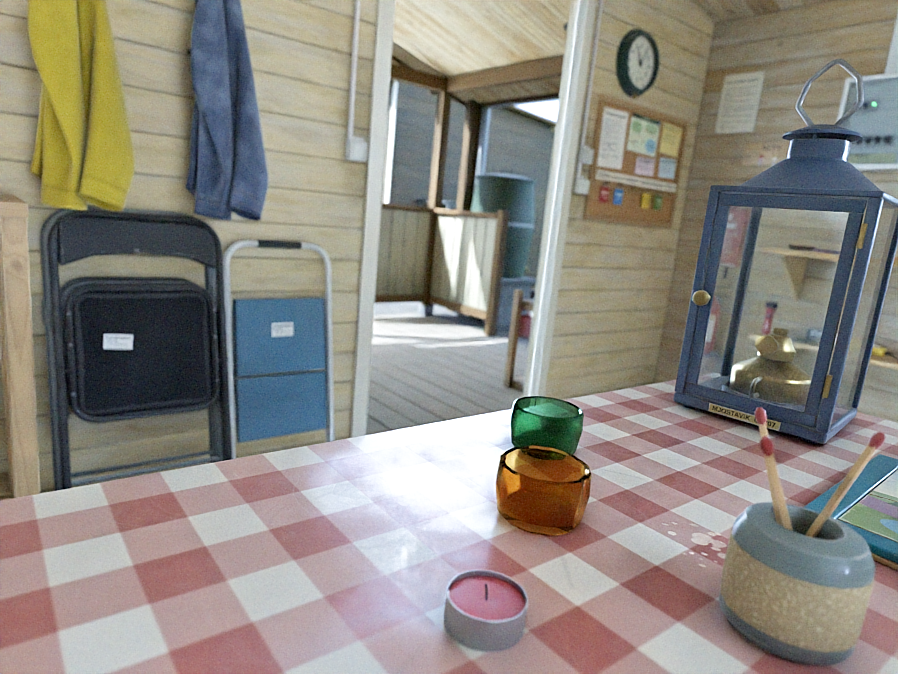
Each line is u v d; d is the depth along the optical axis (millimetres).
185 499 365
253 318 1941
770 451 265
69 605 266
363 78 2061
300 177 1999
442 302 5268
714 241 620
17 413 1240
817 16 2843
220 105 1586
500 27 3991
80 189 1399
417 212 5196
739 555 287
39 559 295
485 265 4808
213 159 1627
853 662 277
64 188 1407
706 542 373
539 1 3549
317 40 1936
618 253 3151
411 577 309
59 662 234
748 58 3103
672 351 3532
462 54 4568
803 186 568
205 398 1771
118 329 1624
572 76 2684
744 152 3128
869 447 291
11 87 1492
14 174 1532
